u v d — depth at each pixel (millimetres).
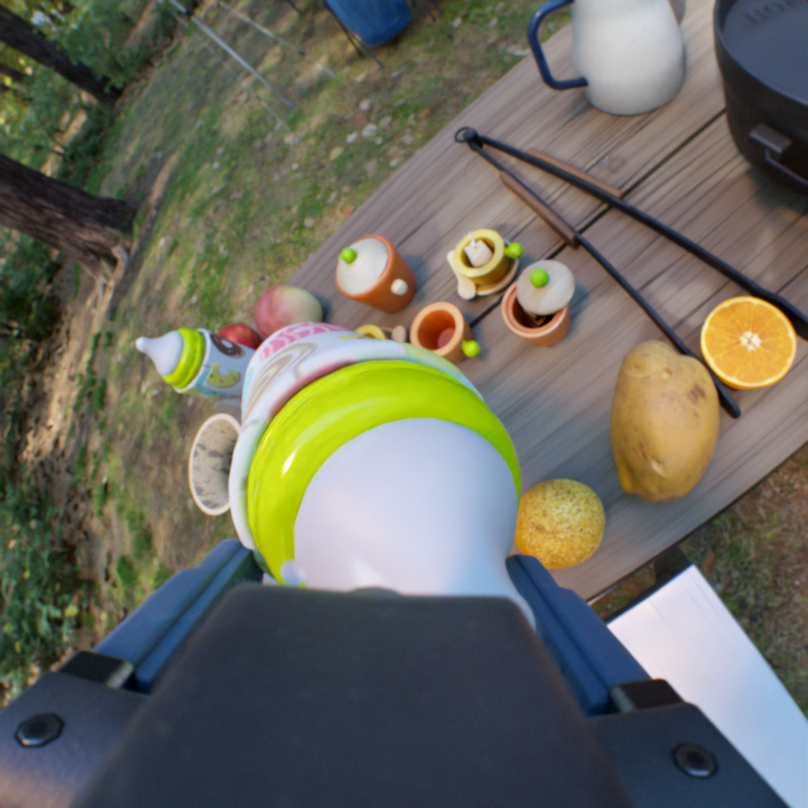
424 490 71
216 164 2736
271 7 3338
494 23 1550
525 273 338
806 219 258
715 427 240
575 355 356
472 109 480
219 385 431
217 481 424
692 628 286
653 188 338
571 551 295
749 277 282
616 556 304
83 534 2621
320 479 74
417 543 65
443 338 422
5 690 3748
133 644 53
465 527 67
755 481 257
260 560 99
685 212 319
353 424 79
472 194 451
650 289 328
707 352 267
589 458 332
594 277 358
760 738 231
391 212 514
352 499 71
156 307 2674
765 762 223
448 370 108
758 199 283
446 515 68
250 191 2309
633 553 297
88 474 2854
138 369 2628
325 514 72
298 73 2444
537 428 362
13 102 13465
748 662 254
